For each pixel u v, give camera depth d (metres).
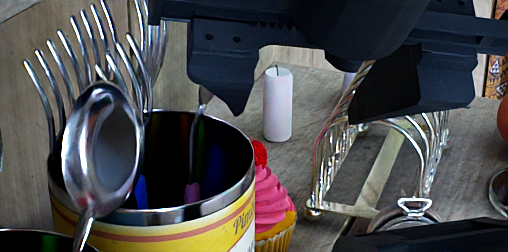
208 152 0.497
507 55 2.109
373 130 0.745
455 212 0.632
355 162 0.696
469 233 0.316
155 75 0.481
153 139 0.501
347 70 0.382
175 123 0.496
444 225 0.346
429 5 0.414
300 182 0.668
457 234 0.318
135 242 0.408
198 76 0.383
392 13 0.348
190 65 0.384
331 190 0.658
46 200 0.694
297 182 0.668
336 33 0.364
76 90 0.708
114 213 0.403
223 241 0.427
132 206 0.428
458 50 0.412
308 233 0.607
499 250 0.296
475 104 0.794
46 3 0.645
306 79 0.836
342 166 0.690
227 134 0.481
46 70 0.383
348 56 0.375
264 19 0.391
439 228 0.343
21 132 0.646
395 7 0.344
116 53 0.444
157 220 0.404
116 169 0.378
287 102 0.711
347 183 0.667
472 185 0.666
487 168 0.689
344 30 0.360
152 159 0.507
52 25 0.658
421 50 0.407
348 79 0.760
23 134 0.649
